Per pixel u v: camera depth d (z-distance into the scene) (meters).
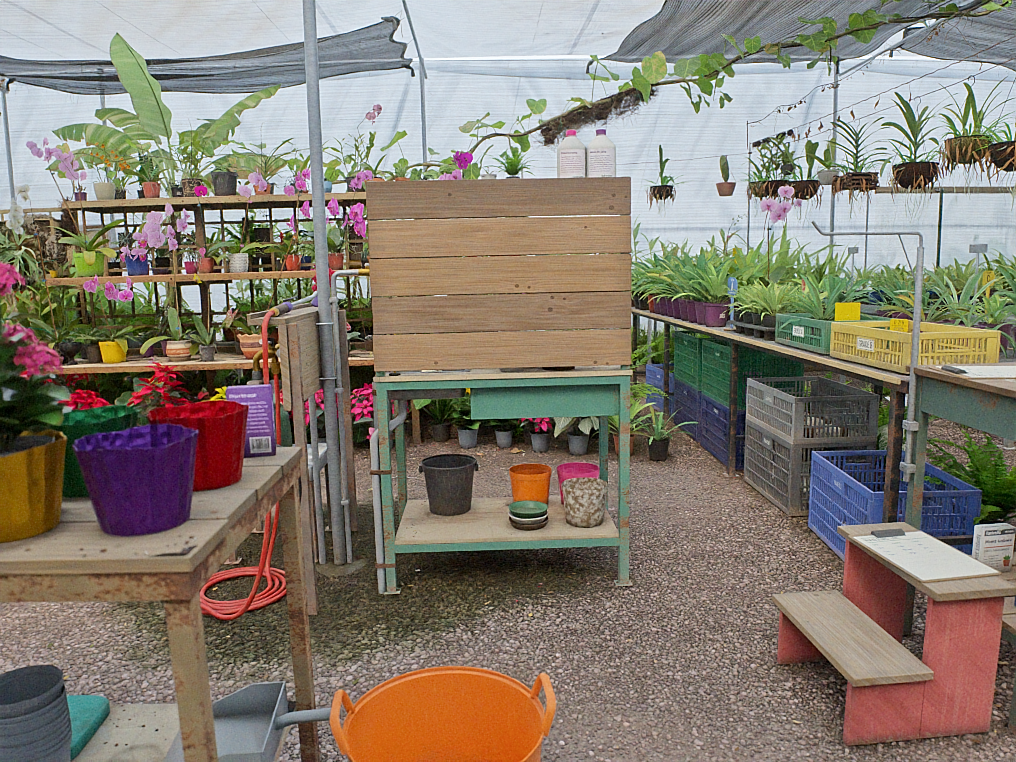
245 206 5.408
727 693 1.962
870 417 3.256
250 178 5.009
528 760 1.274
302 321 2.523
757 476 3.706
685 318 4.894
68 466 1.161
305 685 1.546
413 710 1.555
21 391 0.987
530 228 2.433
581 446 4.509
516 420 4.839
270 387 1.419
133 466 0.969
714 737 1.776
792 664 2.090
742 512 3.418
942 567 1.759
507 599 2.568
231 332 6.276
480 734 1.568
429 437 5.135
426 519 2.825
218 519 1.070
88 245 4.987
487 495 3.770
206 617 2.471
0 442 1.002
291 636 1.528
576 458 4.479
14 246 5.153
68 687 2.037
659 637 2.278
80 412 1.283
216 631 2.368
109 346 4.799
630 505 3.567
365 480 4.103
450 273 2.447
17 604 2.575
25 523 0.986
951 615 1.678
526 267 2.452
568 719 1.869
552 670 2.105
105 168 5.523
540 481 2.892
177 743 1.437
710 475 4.034
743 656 2.146
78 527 1.037
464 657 2.188
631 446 4.471
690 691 1.976
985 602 1.679
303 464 2.391
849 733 1.707
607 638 2.280
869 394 3.312
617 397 2.585
